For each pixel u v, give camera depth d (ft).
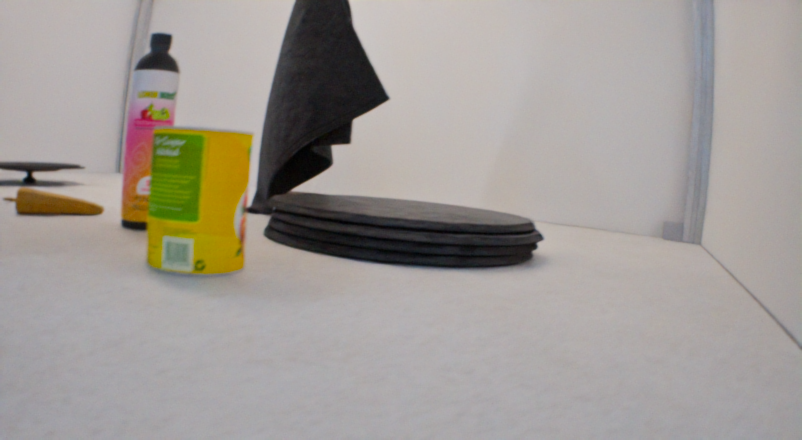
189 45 4.999
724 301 1.469
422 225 1.660
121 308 0.902
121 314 0.869
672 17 3.353
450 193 4.076
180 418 0.550
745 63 2.013
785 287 1.209
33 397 0.509
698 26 3.174
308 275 1.376
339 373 0.753
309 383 0.705
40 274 1.030
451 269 1.653
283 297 1.134
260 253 1.607
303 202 1.904
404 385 0.734
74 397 0.538
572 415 0.665
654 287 1.626
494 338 0.988
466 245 1.706
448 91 4.028
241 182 1.280
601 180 3.650
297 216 1.775
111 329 0.787
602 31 3.560
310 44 2.350
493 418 0.648
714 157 2.997
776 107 1.458
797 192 1.189
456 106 4.013
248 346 0.815
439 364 0.829
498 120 3.901
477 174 3.988
